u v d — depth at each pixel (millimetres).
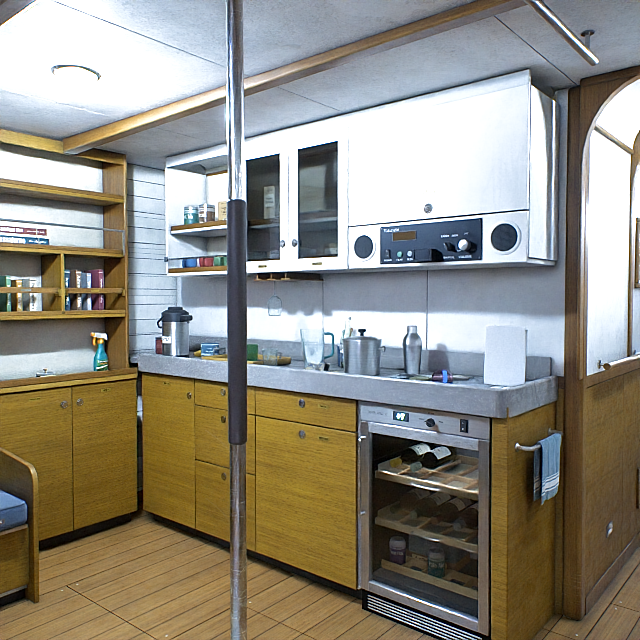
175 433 3210
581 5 1693
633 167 2837
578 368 2293
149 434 3359
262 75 2178
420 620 2297
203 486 3074
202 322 3782
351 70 2164
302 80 2262
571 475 2373
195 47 1965
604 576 2616
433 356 2736
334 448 2525
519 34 1875
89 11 1722
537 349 2452
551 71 2183
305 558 2645
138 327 3728
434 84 2308
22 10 1634
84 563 2901
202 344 3368
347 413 2476
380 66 2127
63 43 1938
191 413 3120
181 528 3311
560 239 2383
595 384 2511
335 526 2533
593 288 2446
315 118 2740
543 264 2302
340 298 3084
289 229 2863
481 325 2602
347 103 2530
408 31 1793
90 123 2821
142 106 2569
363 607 2466
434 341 2748
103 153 3276
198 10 1714
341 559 2517
